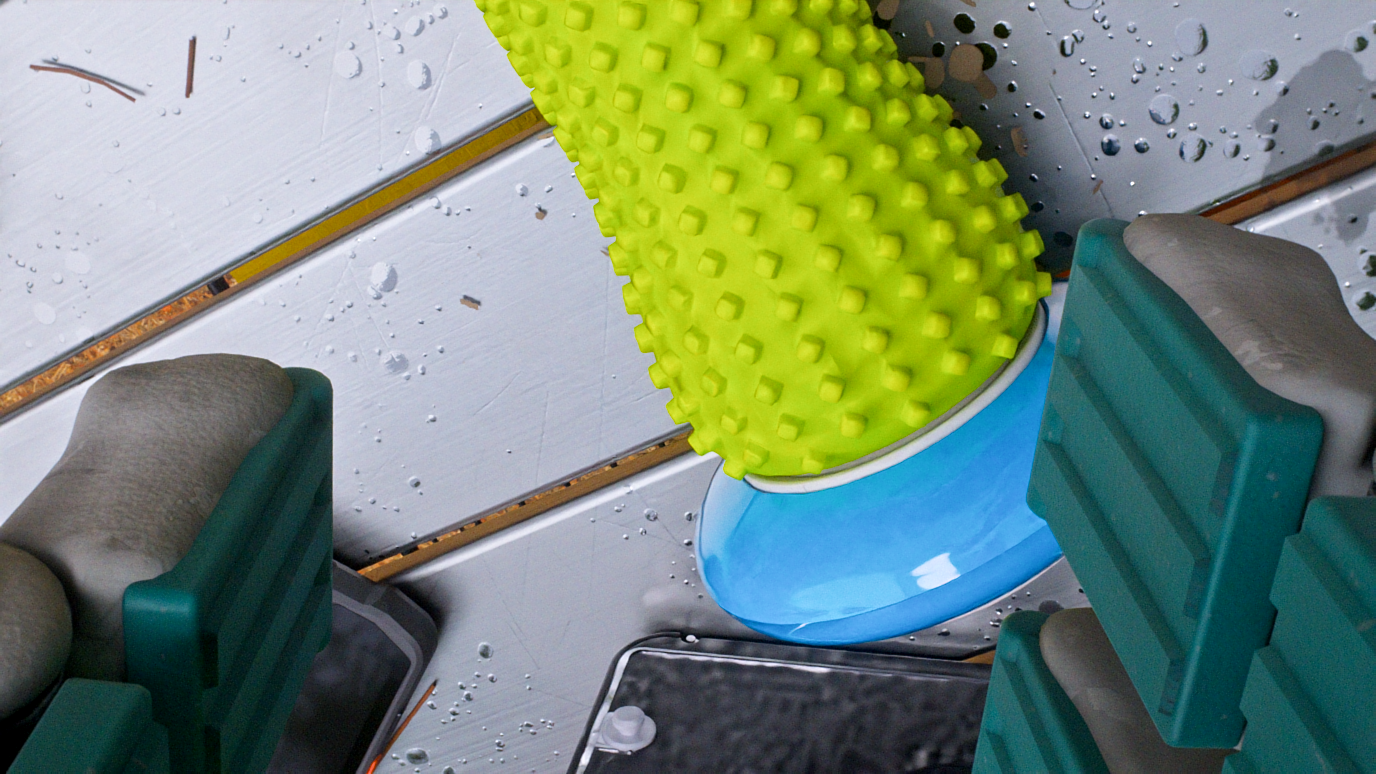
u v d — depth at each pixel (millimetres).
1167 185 323
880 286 265
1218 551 80
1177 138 318
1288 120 312
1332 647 68
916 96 279
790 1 258
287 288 376
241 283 386
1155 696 85
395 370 380
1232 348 84
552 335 367
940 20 317
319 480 101
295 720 419
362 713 413
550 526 392
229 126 360
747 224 262
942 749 357
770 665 384
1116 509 93
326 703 414
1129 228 97
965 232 271
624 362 367
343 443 393
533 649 410
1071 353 100
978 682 375
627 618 400
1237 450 79
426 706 427
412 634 398
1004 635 110
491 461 387
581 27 256
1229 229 96
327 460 103
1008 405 275
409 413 385
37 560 82
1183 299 90
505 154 350
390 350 378
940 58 321
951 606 271
